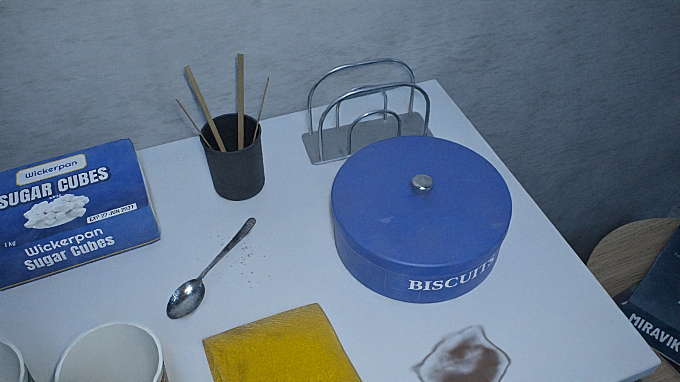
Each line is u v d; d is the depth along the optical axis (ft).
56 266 1.889
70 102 2.093
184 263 1.943
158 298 1.851
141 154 2.302
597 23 2.751
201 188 2.174
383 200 1.840
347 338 1.750
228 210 2.099
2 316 1.810
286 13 2.155
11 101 2.011
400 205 1.823
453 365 1.687
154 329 1.776
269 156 2.286
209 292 1.865
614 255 3.497
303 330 1.695
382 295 1.842
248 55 2.219
